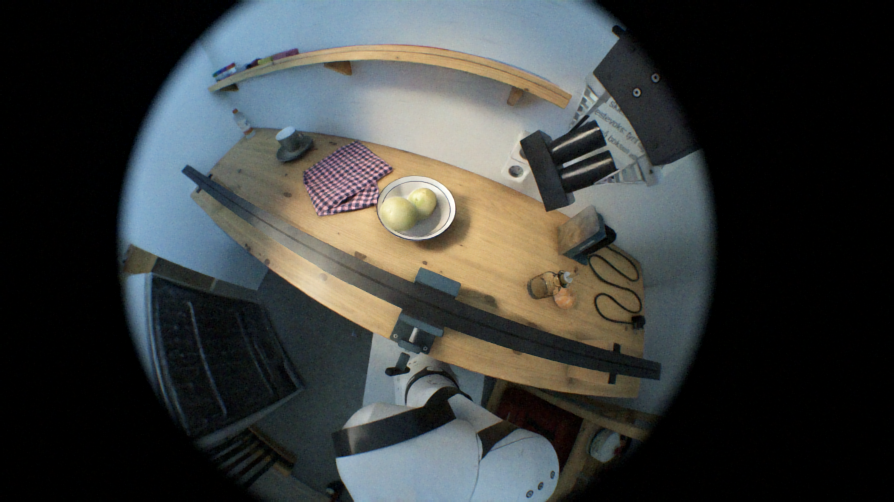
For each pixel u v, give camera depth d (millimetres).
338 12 194
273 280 1181
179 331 345
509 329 228
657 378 149
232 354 562
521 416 585
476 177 495
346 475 75
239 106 524
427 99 358
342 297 345
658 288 402
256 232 395
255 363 672
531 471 75
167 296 356
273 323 1048
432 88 329
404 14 191
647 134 55
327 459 672
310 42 263
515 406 660
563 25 118
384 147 536
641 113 53
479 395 395
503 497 60
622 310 337
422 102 370
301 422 775
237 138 628
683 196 171
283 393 688
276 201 439
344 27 228
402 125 453
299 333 1043
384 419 113
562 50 155
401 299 246
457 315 237
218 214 416
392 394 393
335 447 97
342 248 388
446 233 414
